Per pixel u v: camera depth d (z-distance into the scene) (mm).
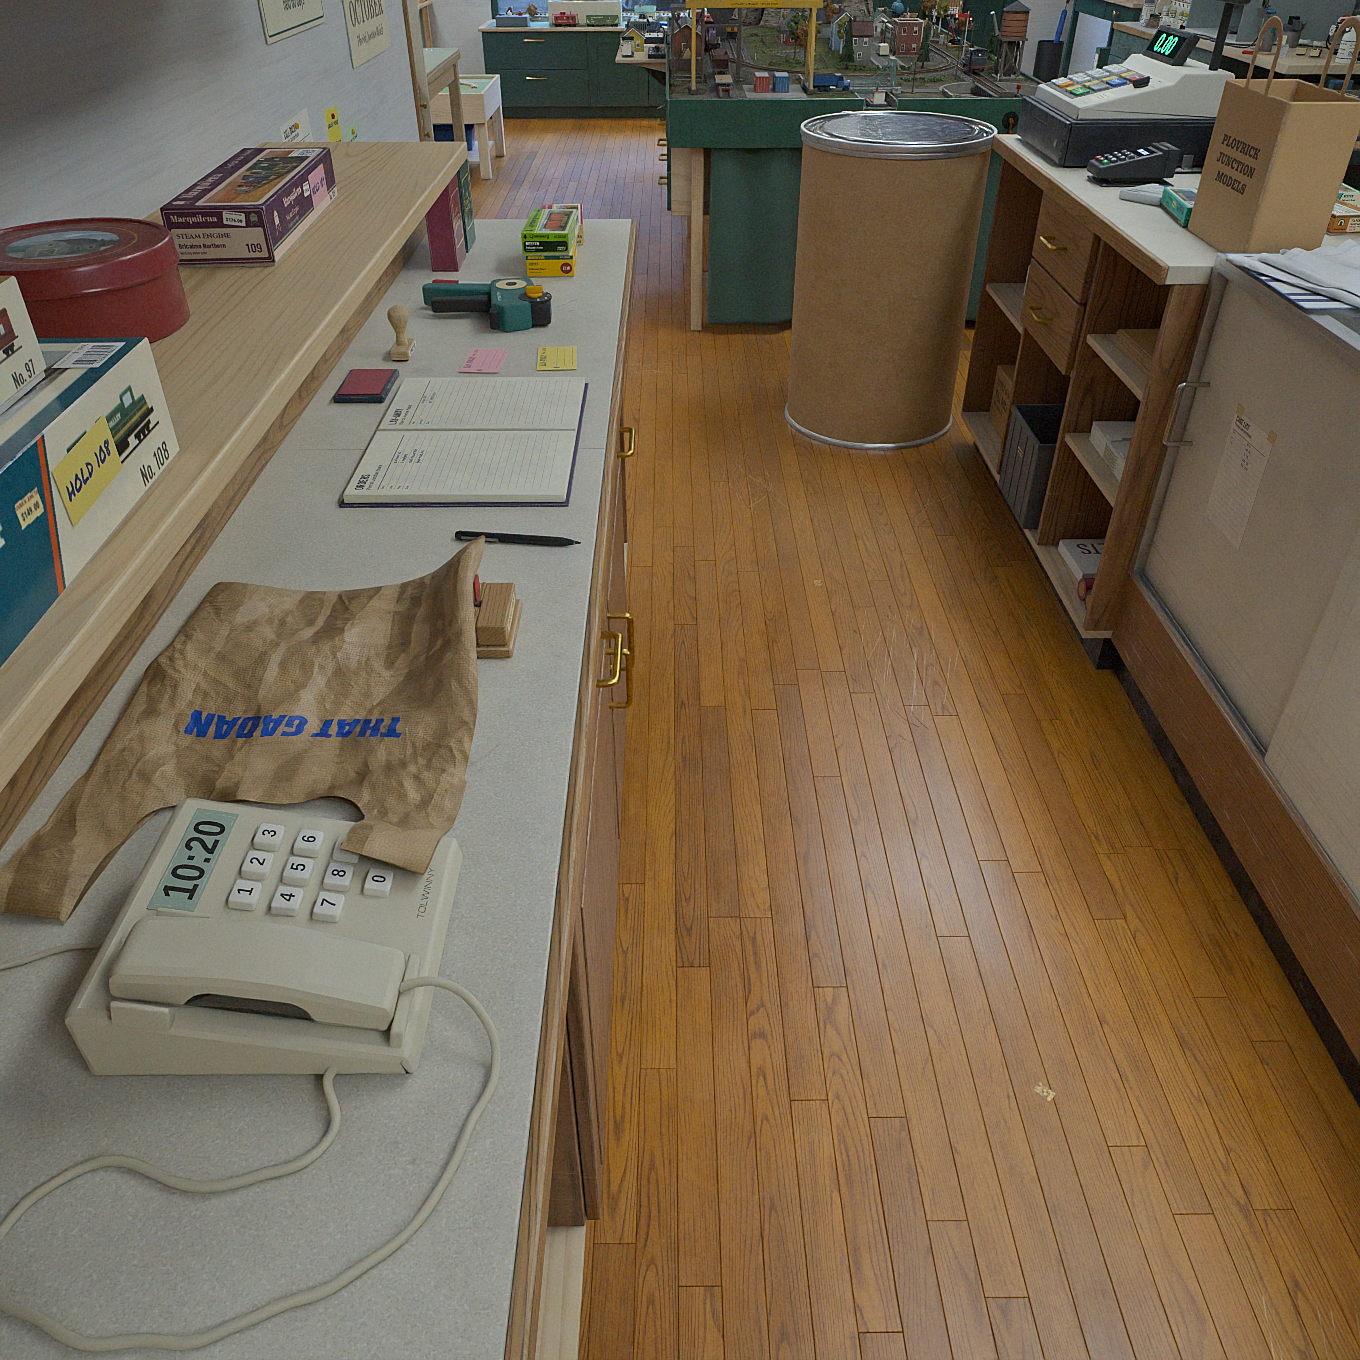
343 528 1240
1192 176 2627
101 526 550
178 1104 655
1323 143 1890
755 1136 1607
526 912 777
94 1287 570
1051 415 2970
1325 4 4998
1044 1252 1470
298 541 1216
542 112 8561
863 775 2257
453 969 736
